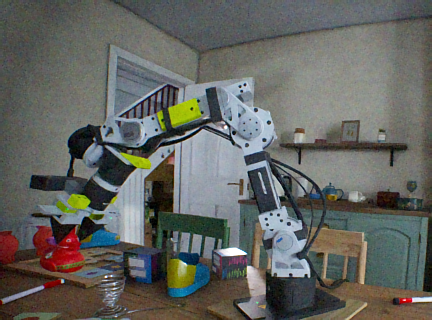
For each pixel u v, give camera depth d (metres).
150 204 4.846
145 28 2.350
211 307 0.577
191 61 2.899
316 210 2.086
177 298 0.629
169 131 0.555
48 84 1.739
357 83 2.411
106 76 2.079
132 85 4.386
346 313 0.585
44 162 1.745
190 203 2.873
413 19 2.227
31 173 1.687
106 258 0.874
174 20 2.355
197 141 2.823
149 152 0.586
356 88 2.416
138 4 2.123
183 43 2.769
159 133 0.548
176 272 0.632
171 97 5.168
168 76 2.625
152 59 2.451
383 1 2.030
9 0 1.581
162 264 0.744
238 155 2.667
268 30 2.540
